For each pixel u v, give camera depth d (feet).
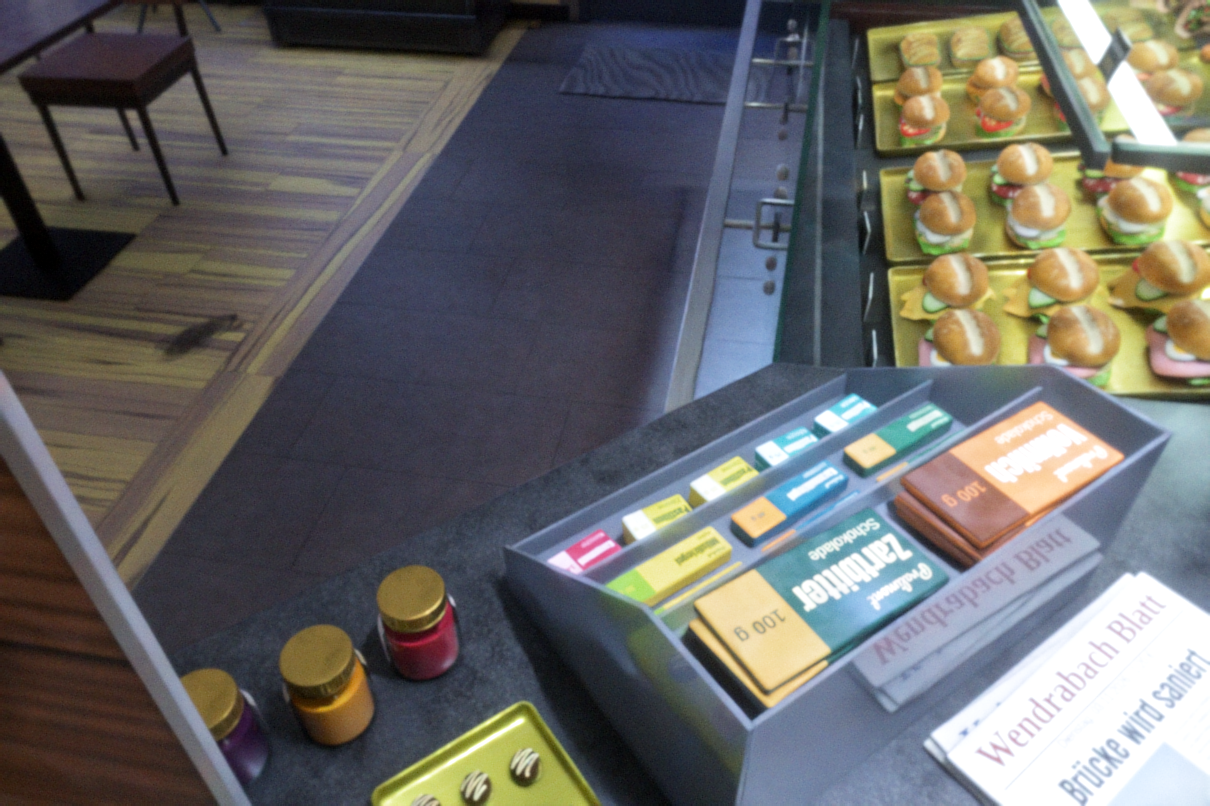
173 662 2.571
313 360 8.416
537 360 8.367
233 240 10.040
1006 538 2.116
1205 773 2.224
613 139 11.785
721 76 13.246
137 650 0.647
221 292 9.278
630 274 9.413
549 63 13.765
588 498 3.017
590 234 10.022
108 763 0.809
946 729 2.341
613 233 10.030
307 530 6.866
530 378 8.174
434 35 13.797
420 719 2.428
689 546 2.407
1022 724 2.327
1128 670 2.439
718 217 5.695
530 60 13.867
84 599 0.626
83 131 12.211
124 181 11.123
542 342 8.570
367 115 12.456
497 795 2.259
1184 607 2.588
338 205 10.593
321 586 2.763
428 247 9.869
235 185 11.000
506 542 2.881
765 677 1.819
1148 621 2.554
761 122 12.102
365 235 10.078
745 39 7.993
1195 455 3.124
